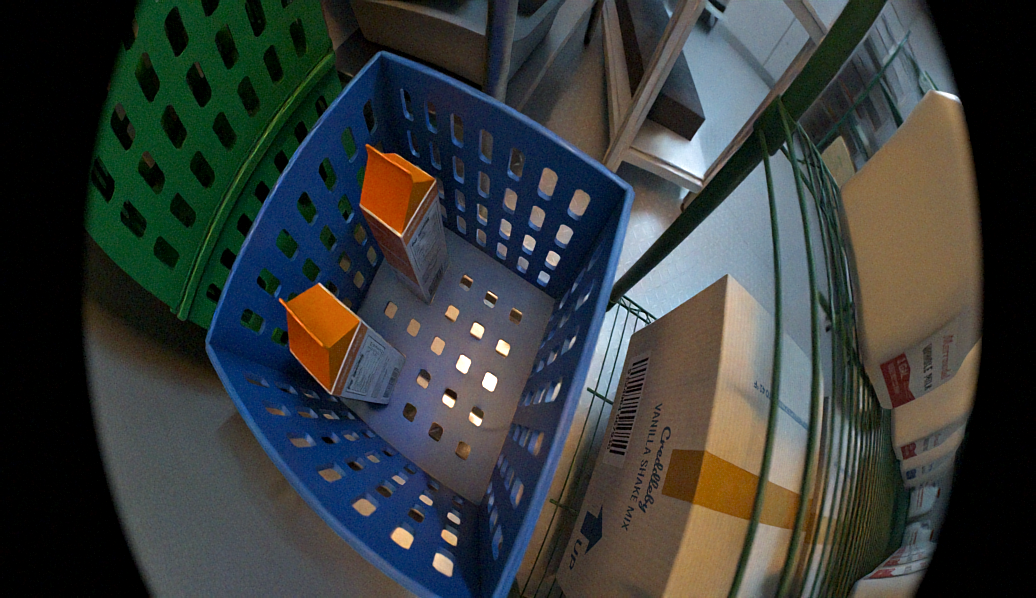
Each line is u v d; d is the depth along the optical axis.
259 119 0.185
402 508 0.228
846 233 0.133
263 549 0.144
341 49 0.505
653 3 0.994
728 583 0.190
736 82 1.512
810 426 0.082
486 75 0.373
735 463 0.233
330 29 0.489
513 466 0.274
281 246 0.290
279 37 0.163
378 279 0.456
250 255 0.176
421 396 0.420
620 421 0.443
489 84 0.383
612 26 0.988
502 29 0.310
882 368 0.083
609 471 0.405
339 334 0.221
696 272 0.881
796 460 0.249
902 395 0.071
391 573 0.134
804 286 1.061
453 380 0.438
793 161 0.142
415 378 0.426
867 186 0.107
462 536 0.254
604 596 0.258
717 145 1.148
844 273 0.127
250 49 0.134
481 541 0.259
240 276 0.168
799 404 0.274
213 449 0.166
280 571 0.143
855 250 0.120
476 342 0.462
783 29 1.330
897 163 0.067
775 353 0.124
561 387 0.222
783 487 0.234
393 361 0.374
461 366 0.452
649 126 0.819
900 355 0.064
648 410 0.374
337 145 0.255
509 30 0.316
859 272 0.113
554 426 0.195
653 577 0.209
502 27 0.308
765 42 1.538
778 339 0.126
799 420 0.267
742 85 1.537
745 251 0.982
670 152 0.806
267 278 0.277
